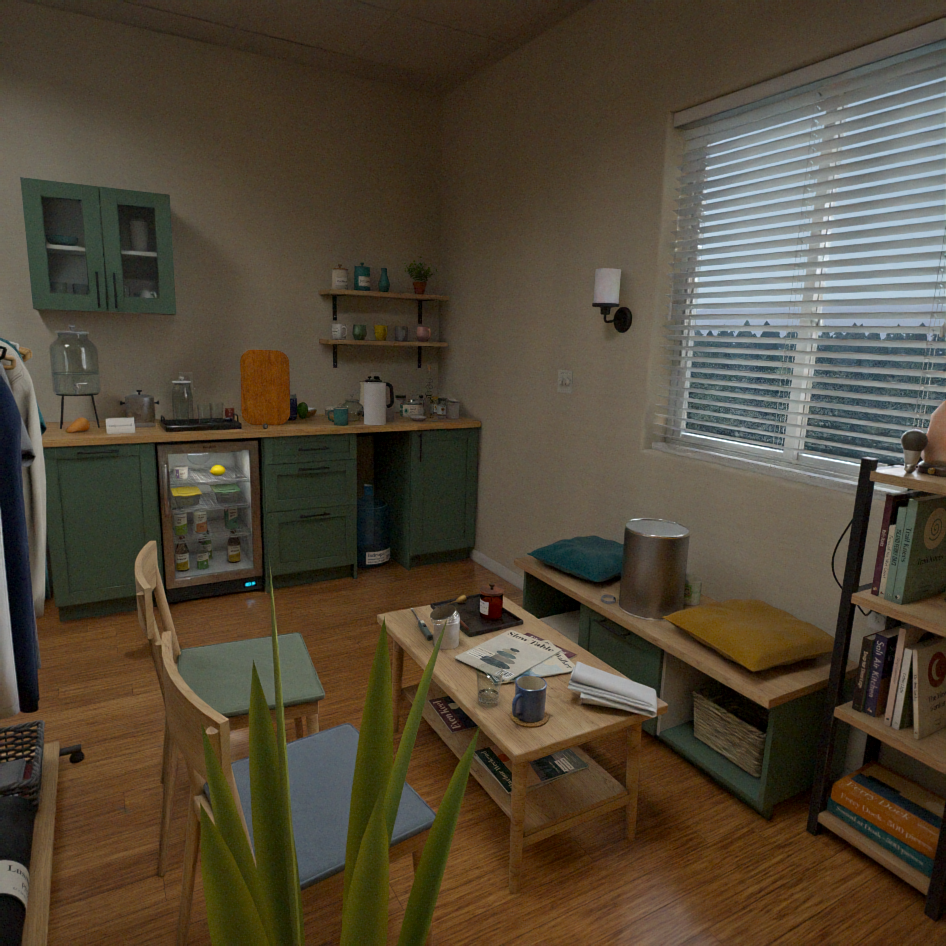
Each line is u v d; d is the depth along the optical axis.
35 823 1.824
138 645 3.010
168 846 1.856
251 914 0.746
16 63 3.170
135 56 3.393
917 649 1.735
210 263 3.742
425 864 0.955
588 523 3.260
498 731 1.684
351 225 4.087
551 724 1.722
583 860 1.853
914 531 1.708
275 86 3.735
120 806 2.004
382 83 4.018
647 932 1.634
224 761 1.087
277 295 3.951
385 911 0.834
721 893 1.757
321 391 4.189
